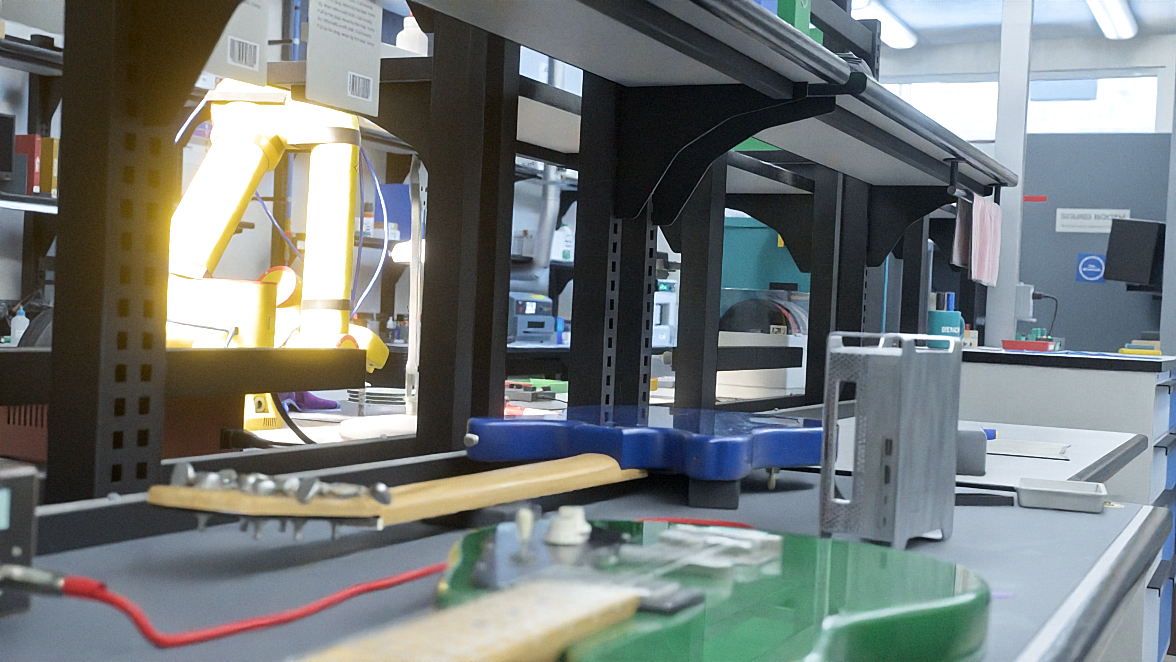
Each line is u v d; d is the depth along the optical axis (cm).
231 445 157.2
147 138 110.9
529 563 79.5
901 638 73.3
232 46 142.5
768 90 172.9
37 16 120.7
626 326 199.8
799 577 80.4
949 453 125.2
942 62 968.8
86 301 108.1
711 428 147.5
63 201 109.2
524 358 824.1
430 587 94.9
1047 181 764.1
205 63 107.8
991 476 187.3
